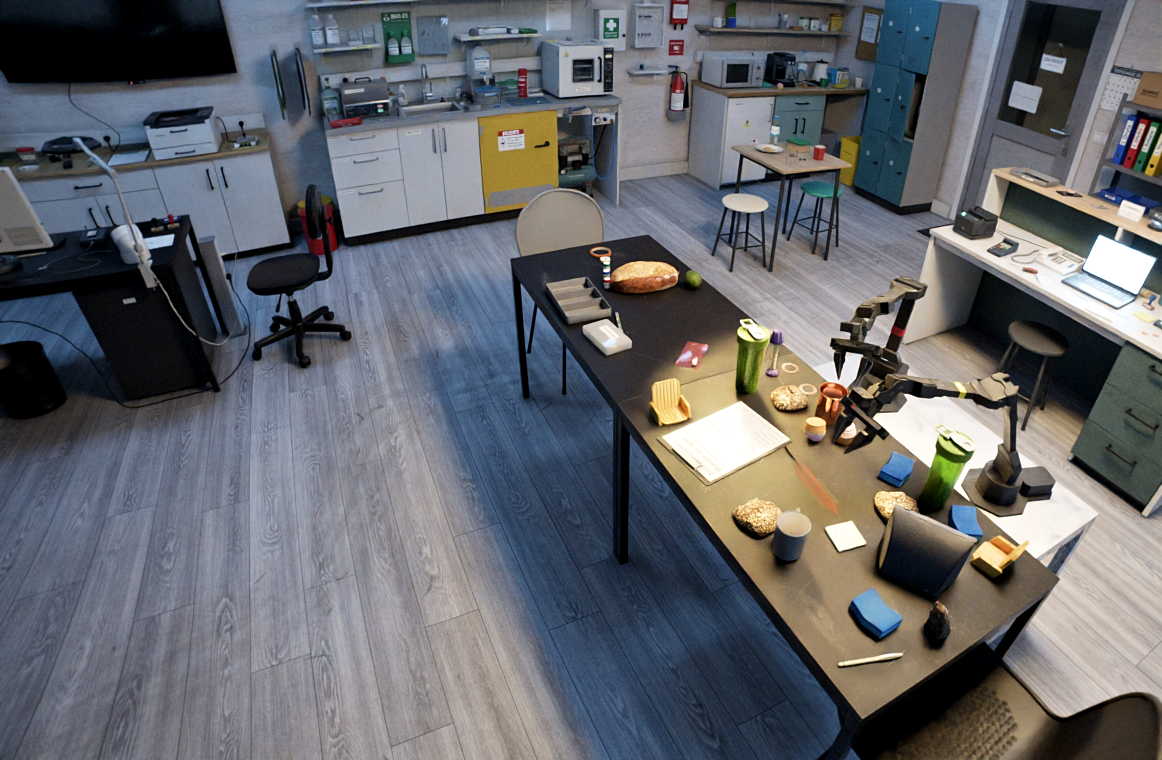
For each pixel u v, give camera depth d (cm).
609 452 281.5
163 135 359.9
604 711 182.1
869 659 122.8
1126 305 269.7
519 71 464.8
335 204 477.0
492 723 175.9
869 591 135.3
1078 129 434.2
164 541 218.8
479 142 450.9
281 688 177.4
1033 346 289.9
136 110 377.4
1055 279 287.9
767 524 150.8
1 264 241.7
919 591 138.5
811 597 136.9
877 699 116.2
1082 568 232.7
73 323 343.0
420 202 451.7
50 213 350.7
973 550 148.9
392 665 188.4
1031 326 306.4
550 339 355.9
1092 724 122.2
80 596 196.8
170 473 248.4
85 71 349.6
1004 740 133.2
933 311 367.1
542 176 487.9
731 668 196.7
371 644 193.8
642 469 273.7
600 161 544.4
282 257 326.0
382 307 376.4
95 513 226.9
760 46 589.8
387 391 308.0
